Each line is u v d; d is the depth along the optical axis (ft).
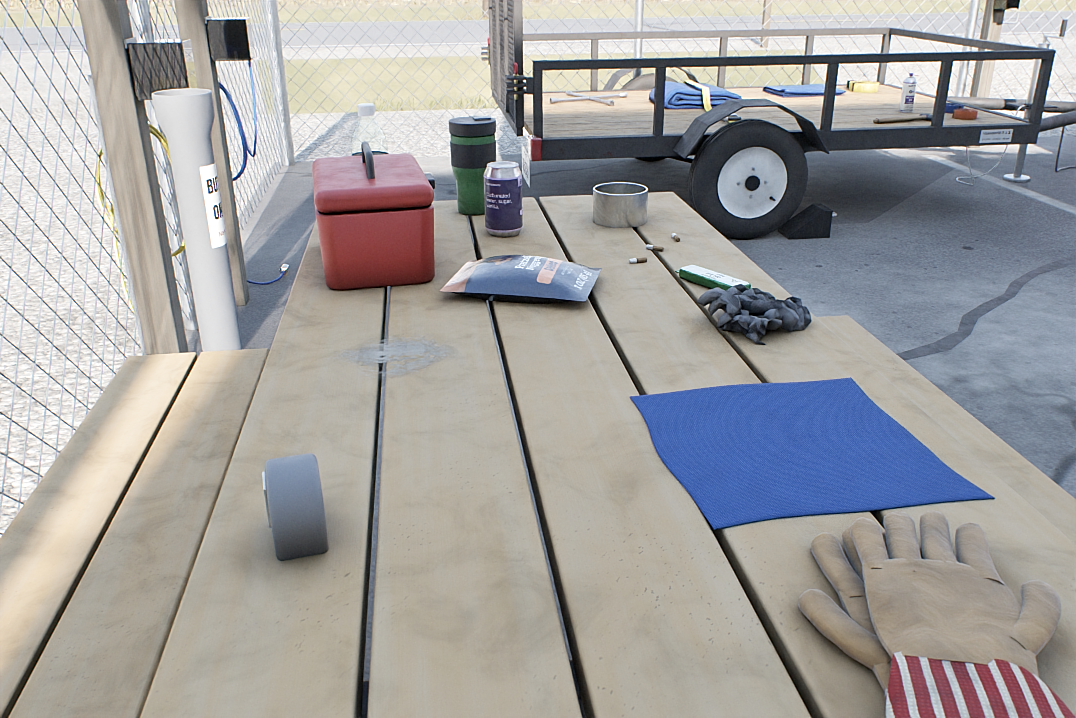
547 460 2.890
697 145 13.630
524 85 13.015
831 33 18.320
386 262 4.368
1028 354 9.790
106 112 7.353
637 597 2.267
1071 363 9.566
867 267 12.567
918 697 1.819
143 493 4.560
